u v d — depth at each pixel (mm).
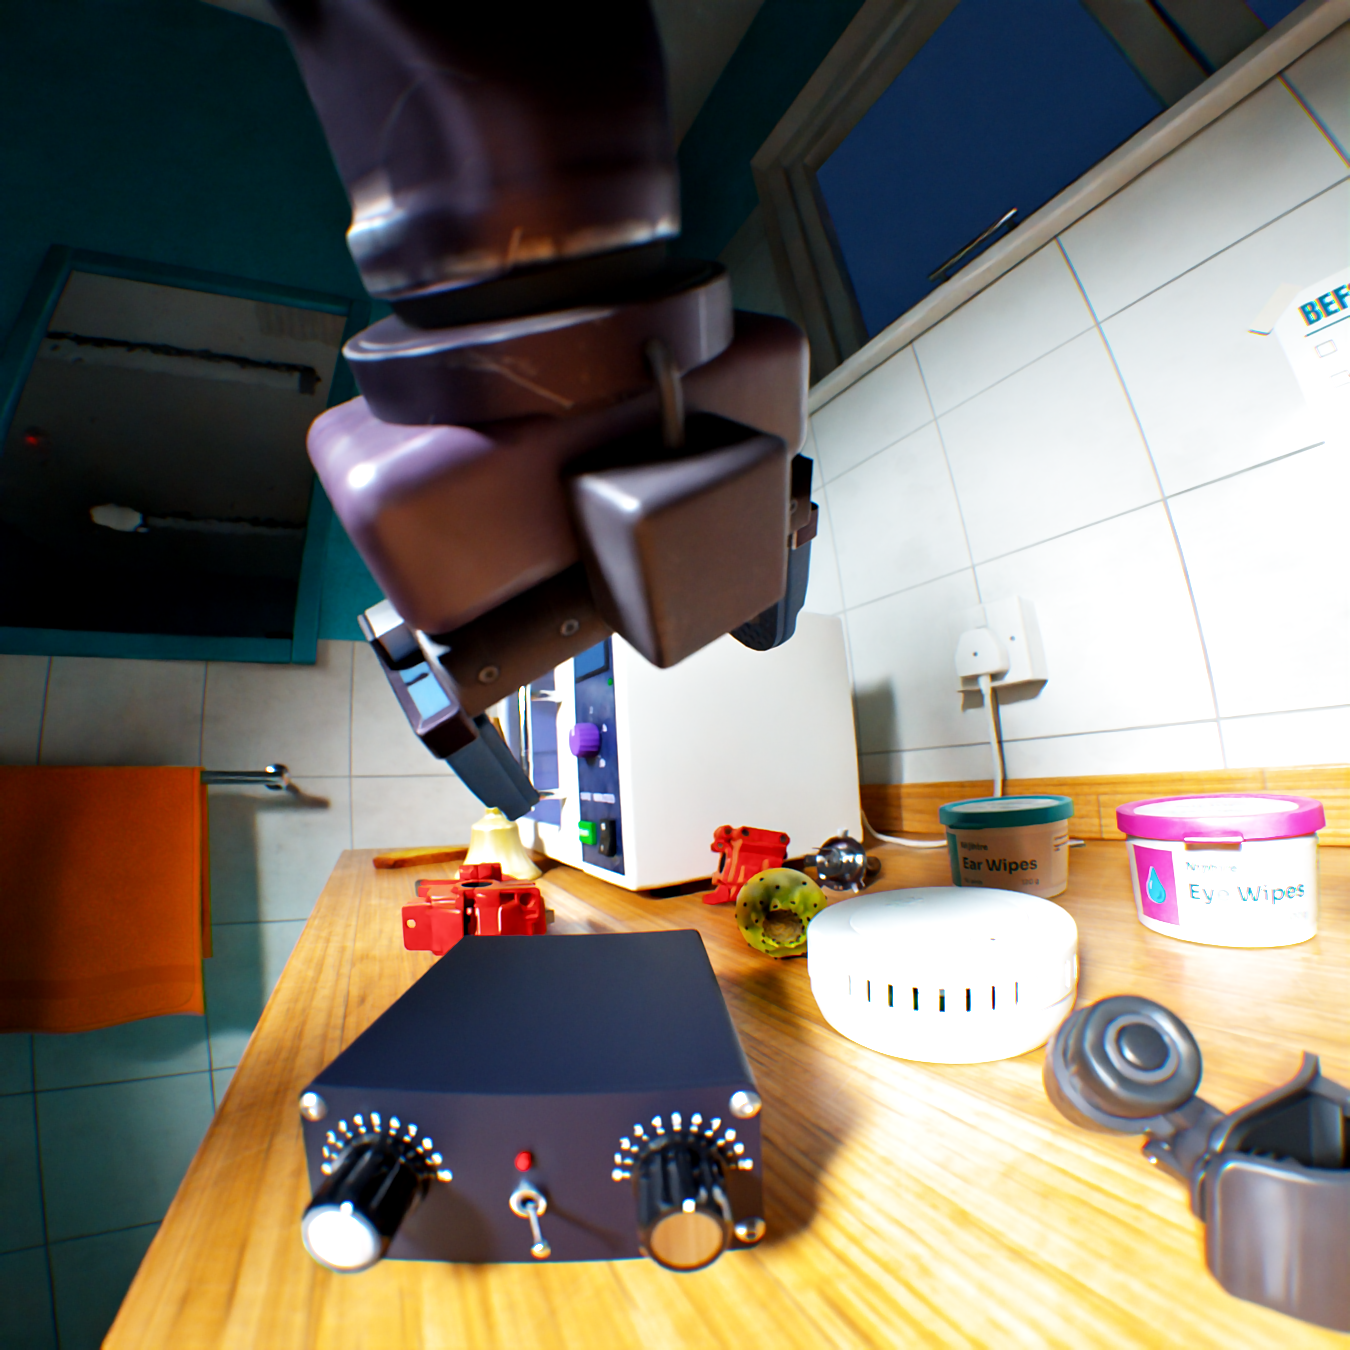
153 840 501
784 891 240
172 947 487
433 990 132
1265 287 289
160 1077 491
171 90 675
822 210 812
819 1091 133
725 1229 67
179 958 487
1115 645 409
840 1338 61
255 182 733
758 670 457
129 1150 455
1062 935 143
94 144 606
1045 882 274
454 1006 122
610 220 60
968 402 536
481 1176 81
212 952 554
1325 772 264
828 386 698
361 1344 61
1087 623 432
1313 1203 50
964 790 524
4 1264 367
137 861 488
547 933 309
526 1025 113
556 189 54
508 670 101
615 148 54
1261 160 276
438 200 53
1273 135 266
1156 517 376
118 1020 438
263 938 587
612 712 397
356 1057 94
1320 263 258
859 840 485
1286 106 256
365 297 804
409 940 231
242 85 741
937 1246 76
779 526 89
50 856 441
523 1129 83
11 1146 401
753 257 892
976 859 297
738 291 937
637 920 334
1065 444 444
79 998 420
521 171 51
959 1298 65
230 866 586
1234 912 168
